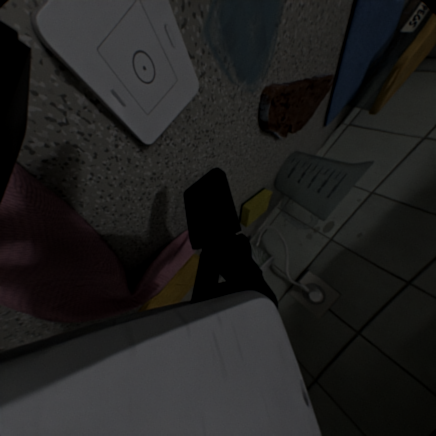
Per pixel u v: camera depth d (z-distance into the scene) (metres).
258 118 0.217
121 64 0.091
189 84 0.120
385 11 0.271
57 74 0.090
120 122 0.117
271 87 0.188
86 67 0.084
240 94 0.175
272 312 0.062
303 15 0.177
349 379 0.369
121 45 0.088
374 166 0.424
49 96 0.091
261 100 0.198
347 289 0.396
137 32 0.090
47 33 0.073
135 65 0.095
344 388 0.370
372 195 0.413
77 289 0.166
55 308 0.152
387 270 0.375
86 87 0.097
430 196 0.371
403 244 0.372
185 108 0.143
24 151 0.096
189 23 0.115
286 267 0.426
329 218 0.443
